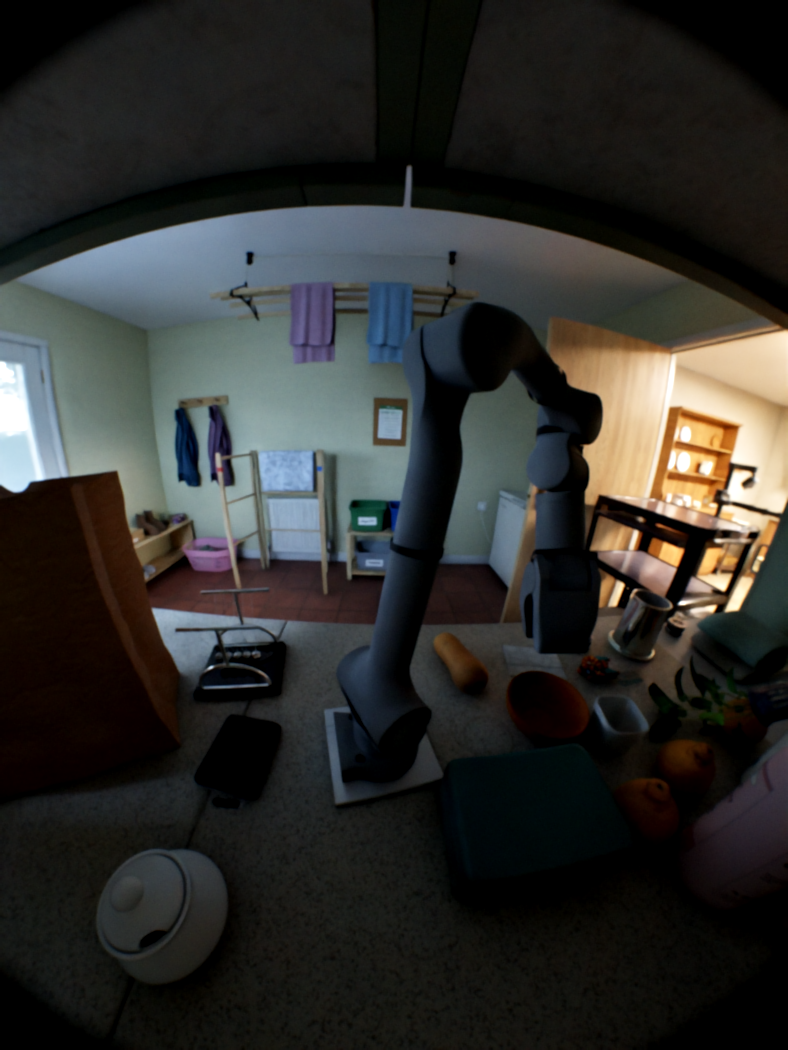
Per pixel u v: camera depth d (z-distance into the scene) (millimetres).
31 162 55
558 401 276
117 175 80
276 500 2589
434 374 198
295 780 276
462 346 164
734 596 2170
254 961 117
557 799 201
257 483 2377
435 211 962
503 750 318
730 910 107
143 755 263
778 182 50
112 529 274
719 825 135
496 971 116
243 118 69
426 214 987
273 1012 89
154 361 2159
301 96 63
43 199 75
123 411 1970
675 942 103
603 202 102
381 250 1288
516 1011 90
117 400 1886
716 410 2344
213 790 248
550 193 106
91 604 200
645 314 1352
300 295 1215
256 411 2387
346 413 2422
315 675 442
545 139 75
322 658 481
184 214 111
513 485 2675
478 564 2950
